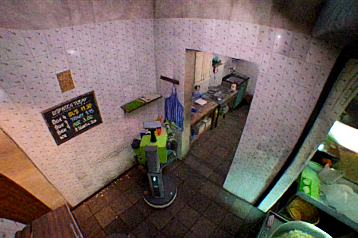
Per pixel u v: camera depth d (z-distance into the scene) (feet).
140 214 6.830
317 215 5.553
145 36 6.565
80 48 4.643
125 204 7.207
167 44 6.595
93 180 7.250
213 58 11.733
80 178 6.552
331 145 6.051
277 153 5.238
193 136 10.655
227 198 7.663
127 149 8.488
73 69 4.754
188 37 5.743
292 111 4.315
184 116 8.092
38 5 3.262
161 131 8.689
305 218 5.950
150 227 6.315
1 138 3.616
